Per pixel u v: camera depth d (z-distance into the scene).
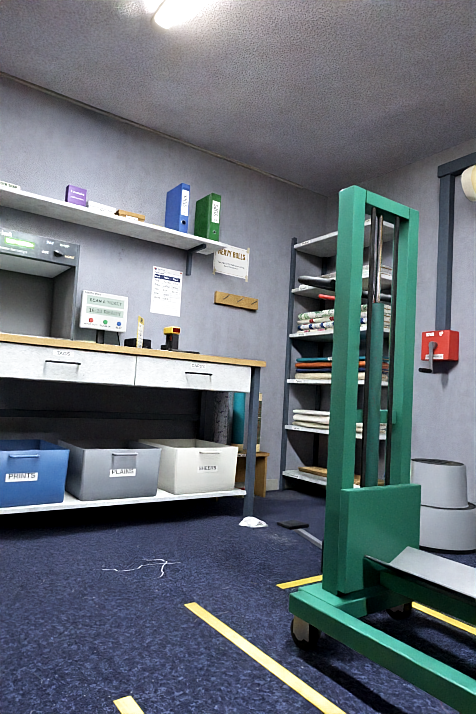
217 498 3.211
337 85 2.657
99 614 1.522
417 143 3.198
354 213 1.445
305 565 2.076
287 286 3.847
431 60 2.425
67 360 2.235
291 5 2.135
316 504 3.296
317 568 2.047
